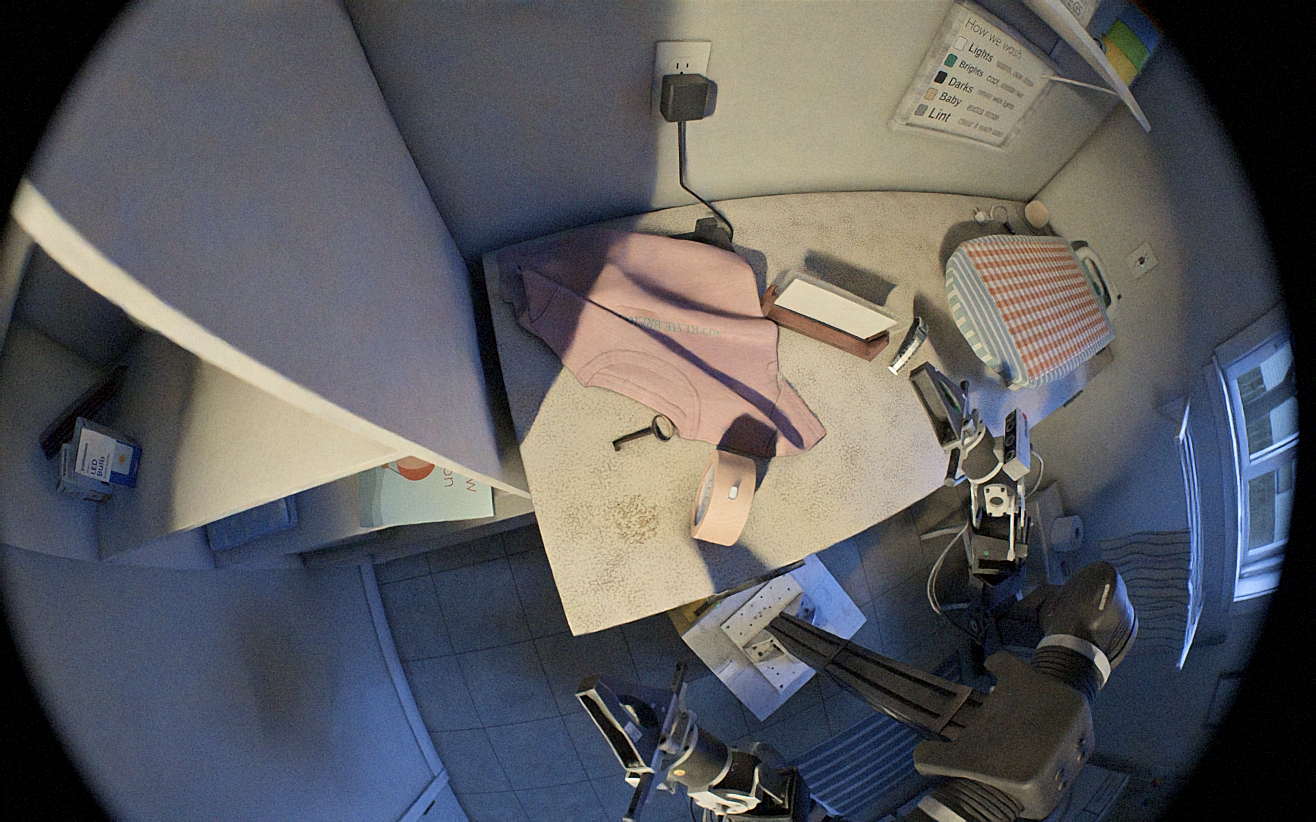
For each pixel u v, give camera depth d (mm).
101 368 257
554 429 506
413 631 1213
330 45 150
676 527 480
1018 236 527
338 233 193
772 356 538
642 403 518
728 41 331
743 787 264
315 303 164
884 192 658
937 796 174
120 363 281
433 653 1196
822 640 604
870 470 505
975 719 212
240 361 108
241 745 371
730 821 287
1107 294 585
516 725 1141
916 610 1278
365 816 575
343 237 200
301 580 862
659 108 418
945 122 462
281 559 737
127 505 229
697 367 513
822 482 498
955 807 147
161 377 279
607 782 1090
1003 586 354
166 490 244
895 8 256
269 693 548
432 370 336
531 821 1017
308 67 131
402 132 335
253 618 617
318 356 162
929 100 414
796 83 404
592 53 322
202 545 484
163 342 292
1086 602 190
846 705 1179
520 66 313
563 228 603
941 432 366
